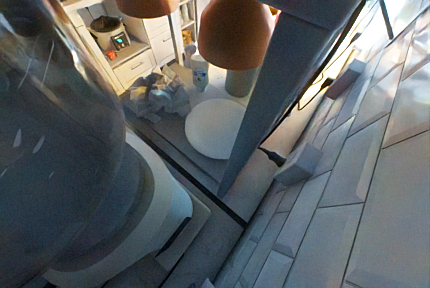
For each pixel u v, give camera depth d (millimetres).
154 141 607
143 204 178
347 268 128
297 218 245
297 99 299
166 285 411
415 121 159
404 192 122
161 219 185
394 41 377
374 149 190
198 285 414
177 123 586
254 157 596
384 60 354
